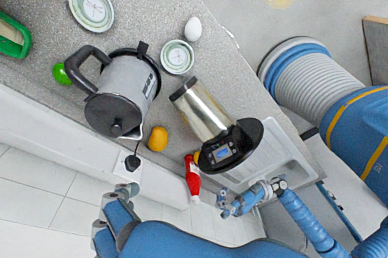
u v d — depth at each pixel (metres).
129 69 0.398
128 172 0.507
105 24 0.415
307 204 1.042
